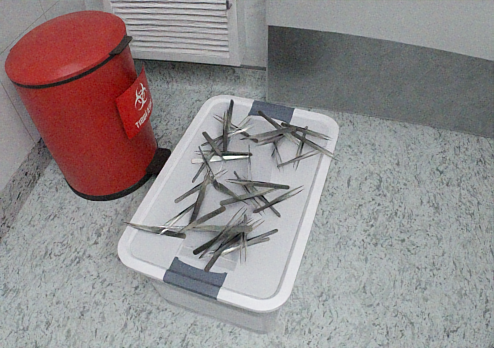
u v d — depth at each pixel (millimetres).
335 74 1140
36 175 1092
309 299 873
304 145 825
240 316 730
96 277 911
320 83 1179
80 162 924
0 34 839
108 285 898
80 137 859
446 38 955
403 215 1009
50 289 887
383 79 1113
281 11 1014
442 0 874
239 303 607
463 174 1092
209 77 1323
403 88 1120
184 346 808
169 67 1320
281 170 786
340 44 1055
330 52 1084
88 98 794
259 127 864
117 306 865
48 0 985
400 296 868
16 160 999
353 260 932
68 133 843
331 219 1007
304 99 1243
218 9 1021
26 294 876
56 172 1126
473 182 1073
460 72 1023
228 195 755
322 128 856
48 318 839
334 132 838
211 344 811
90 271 921
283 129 799
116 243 971
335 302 866
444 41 964
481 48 946
